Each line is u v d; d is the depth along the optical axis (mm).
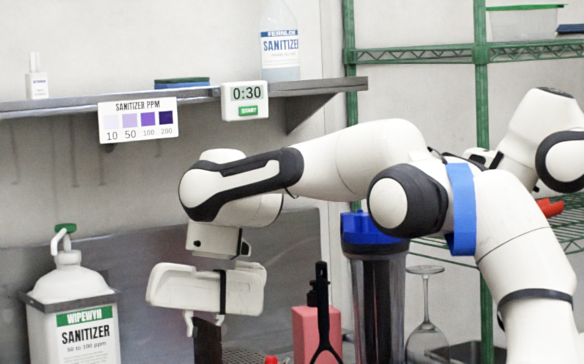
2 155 2167
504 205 1502
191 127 2373
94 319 2104
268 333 2476
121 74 2282
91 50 2244
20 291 2164
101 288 2129
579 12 2933
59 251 2147
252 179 1754
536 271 1467
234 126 2427
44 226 2223
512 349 1446
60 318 2069
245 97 2104
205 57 2377
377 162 1642
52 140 2217
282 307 2496
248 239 2437
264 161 1744
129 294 2301
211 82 2390
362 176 1665
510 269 1478
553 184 1802
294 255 2501
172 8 2329
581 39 2643
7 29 2152
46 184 2218
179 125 2359
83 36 2233
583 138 1774
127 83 2290
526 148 1894
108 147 2267
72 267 2124
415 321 2728
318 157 1710
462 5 2727
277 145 2486
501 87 2812
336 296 2598
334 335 2180
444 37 2705
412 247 2705
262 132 2464
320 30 2521
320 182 1710
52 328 2066
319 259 2537
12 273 2169
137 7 2288
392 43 2627
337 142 1698
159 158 2341
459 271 2788
